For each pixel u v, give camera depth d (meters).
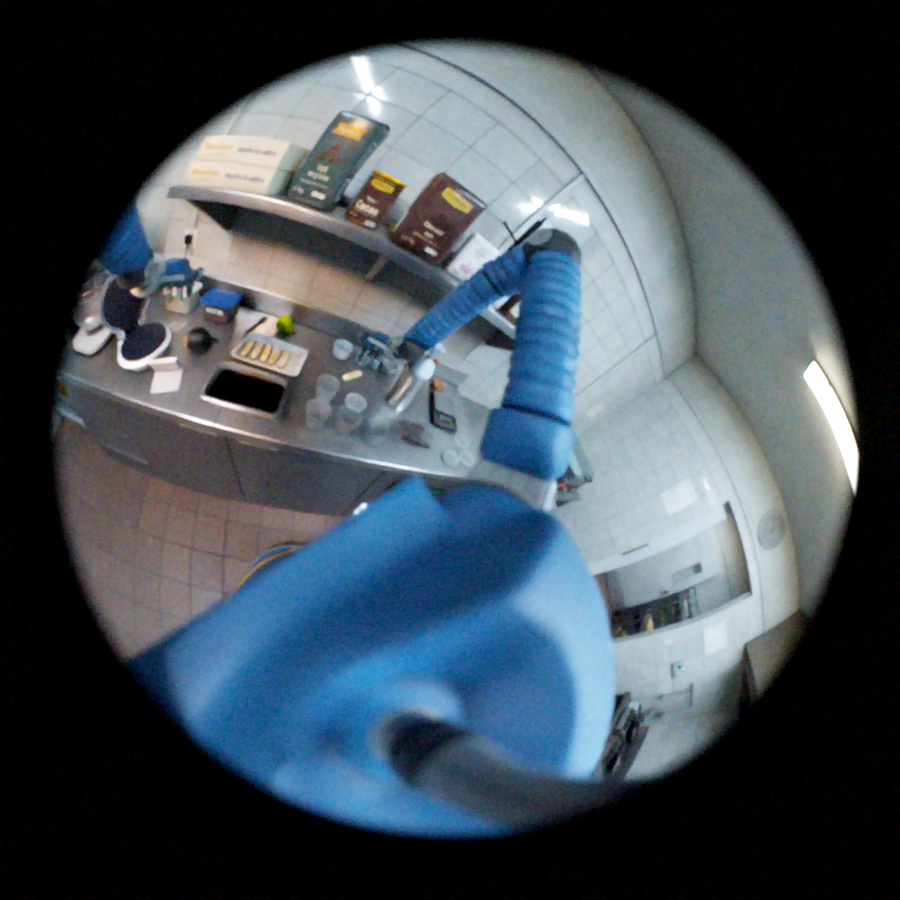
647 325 1.051
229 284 0.500
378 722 0.051
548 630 0.092
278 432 0.536
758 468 0.727
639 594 2.547
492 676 0.085
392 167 0.376
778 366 0.325
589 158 0.318
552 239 0.268
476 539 0.183
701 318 0.889
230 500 0.904
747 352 0.563
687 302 0.860
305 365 0.707
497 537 0.169
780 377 0.335
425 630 0.077
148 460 0.414
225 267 0.442
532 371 0.273
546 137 0.277
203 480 0.634
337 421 0.691
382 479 0.870
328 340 0.844
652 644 0.981
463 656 0.085
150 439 0.349
